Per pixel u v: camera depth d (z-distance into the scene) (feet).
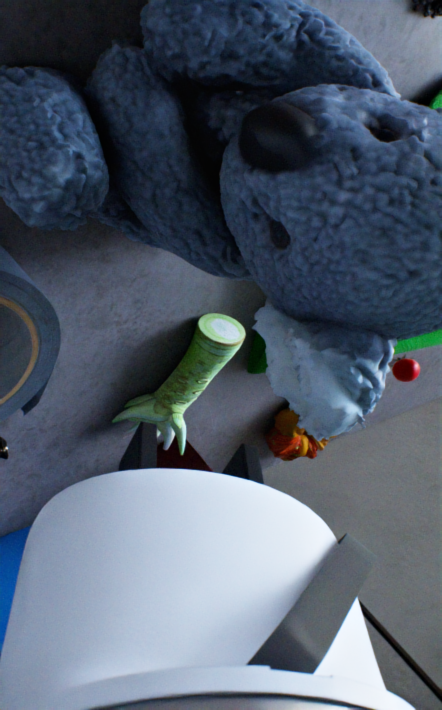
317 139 0.641
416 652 1.768
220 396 1.719
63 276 1.147
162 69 0.854
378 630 1.820
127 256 1.201
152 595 0.364
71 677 0.321
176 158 0.876
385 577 1.944
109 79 0.844
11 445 1.371
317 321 0.757
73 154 0.782
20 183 0.773
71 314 1.218
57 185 0.774
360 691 0.313
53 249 1.096
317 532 0.458
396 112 0.691
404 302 0.673
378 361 0.729
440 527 2.144
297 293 0.732
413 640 1.795
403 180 0.639
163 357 1.466
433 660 1.759
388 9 1.168
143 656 0.332
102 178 0.834
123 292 1.257
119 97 0.845
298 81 0.870
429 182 0.645
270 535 0.422
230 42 0.821
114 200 1.009
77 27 0.880
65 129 0.783
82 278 1.175
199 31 0.809
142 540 0.393
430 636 1.814
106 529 0.403
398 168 0.646
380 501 2.188
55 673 0.330
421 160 0.649
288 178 0.659
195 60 0.818
